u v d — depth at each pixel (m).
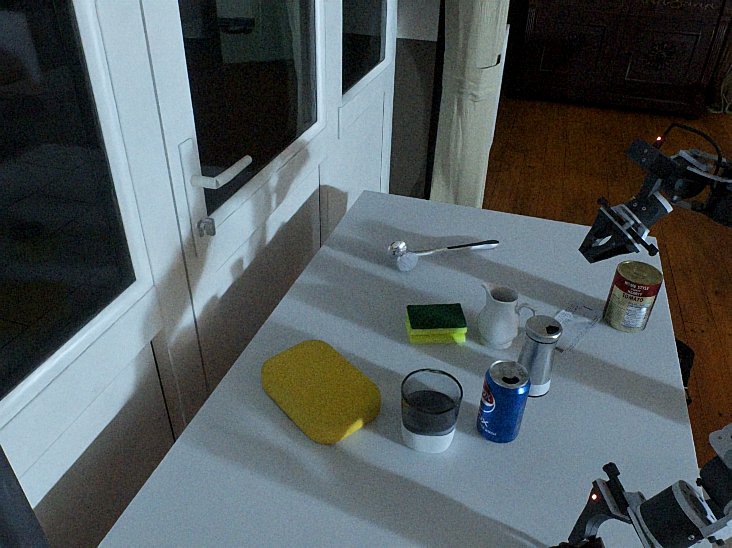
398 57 2.177
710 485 0.572
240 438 0.869
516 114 4.410
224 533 0.741
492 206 3.136
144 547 0.723
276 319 1.107
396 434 0.882
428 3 2.046
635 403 0.945
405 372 0.995
